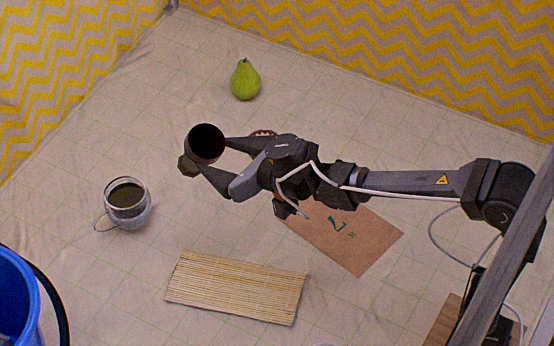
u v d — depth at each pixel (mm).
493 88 1930
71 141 2015
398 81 2060
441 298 1740
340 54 2096
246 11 2158
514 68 1864
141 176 1947
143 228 1864
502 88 1918
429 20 1891
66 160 1982
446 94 2012
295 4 2058
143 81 2120
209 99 2077
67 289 1782
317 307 1737
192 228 1860
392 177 1434
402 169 1934
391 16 1937
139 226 1839
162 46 2189
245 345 1693
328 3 2004
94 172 1959
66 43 1954
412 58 1990
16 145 1935
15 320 1667
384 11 1937
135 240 1847
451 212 1861
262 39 2191
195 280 1775
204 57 2161
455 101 2013
